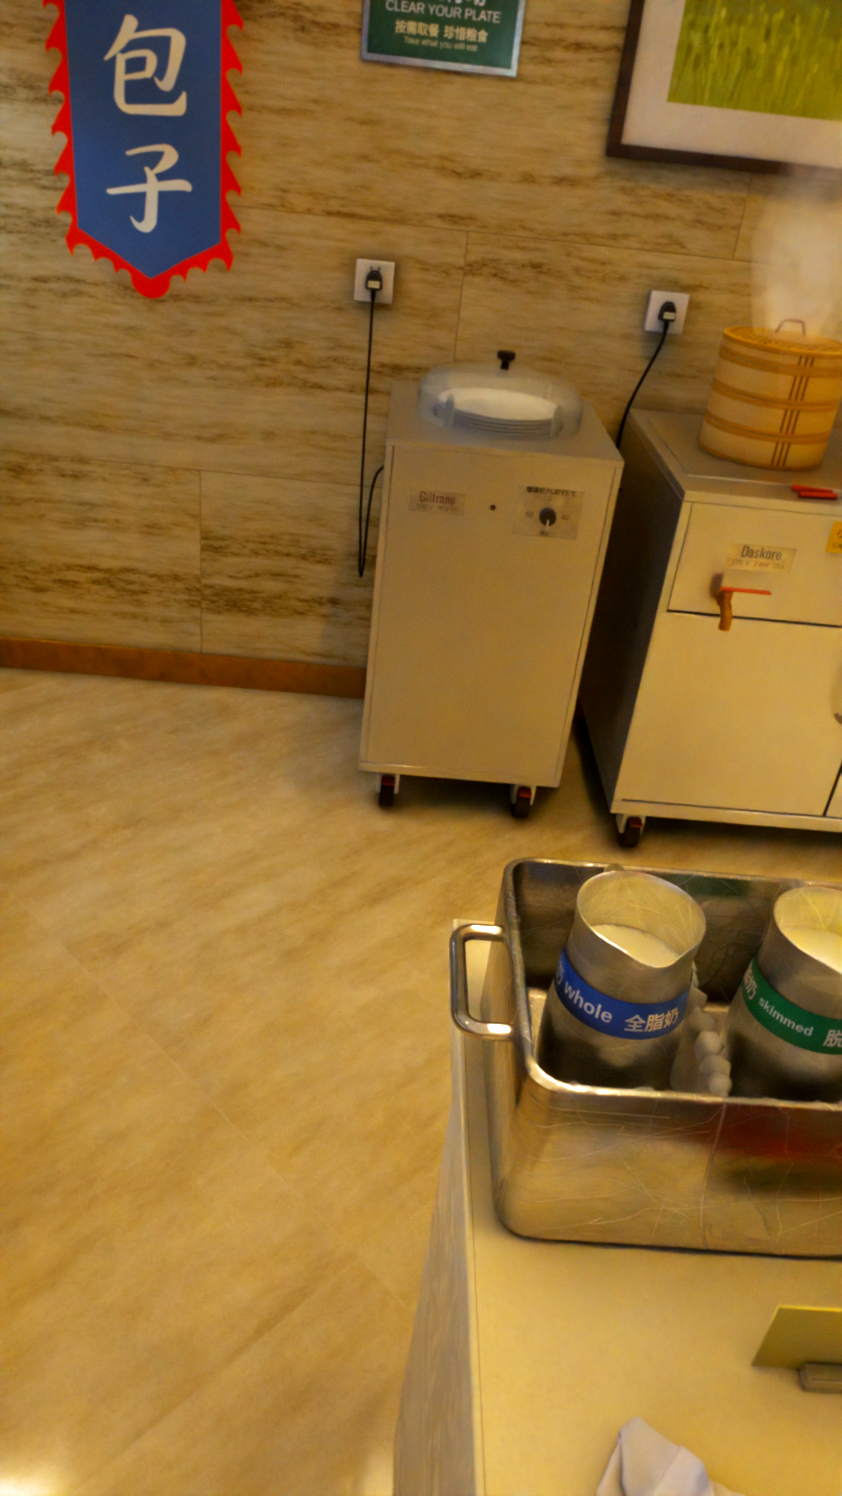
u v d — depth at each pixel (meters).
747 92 2.214
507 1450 0.483
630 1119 0.522
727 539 2.030
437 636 2.232
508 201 2.332
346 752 2.709
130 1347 1.387
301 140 2.275
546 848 2.435
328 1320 1.443
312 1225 1.562
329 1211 1.585
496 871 2.342
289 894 2.205
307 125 2.260
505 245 2.377
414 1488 0.913
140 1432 1.301
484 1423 0.492
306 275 2.412
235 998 1.938
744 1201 0.554
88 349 2.498
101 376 2.530
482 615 2.207
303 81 2.219
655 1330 0.539
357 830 2.423
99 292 2.434
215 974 1.986
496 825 2.494
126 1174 1.605
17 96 2.237
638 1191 0.551
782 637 2.133
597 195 2.325
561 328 2.467
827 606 2.099
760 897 0.684
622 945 0.611
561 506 2.085
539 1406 0.501
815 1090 0.590
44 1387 1.335
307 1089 1.776
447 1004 1.977
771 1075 0.596
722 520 2.010
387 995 1.982
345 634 2.873
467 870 2.335
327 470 2.642
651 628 2.137
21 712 2.723
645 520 2.264
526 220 2.351
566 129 2.261
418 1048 1.878
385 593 2.183
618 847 2.466
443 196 2.328
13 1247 1.489
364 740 2.364
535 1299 0.547
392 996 1.981
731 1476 0.483
